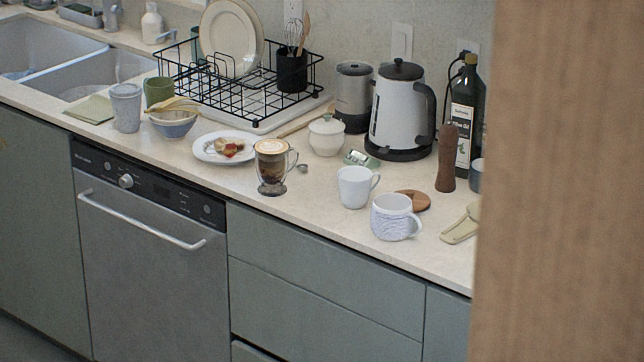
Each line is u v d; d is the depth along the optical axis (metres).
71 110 3.018
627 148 0.372
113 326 3.206
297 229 2.556
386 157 2.764
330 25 3.092
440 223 2.491
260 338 2.779
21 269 3.431
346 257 2.471
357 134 2.912
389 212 2.373
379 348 2.509
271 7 3.213
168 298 2.975
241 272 2.732
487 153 0.401
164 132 2.834
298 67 3.032
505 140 0.395
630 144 0.371
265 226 2.611
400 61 2.734
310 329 2.641
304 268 2.576
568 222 0.395
